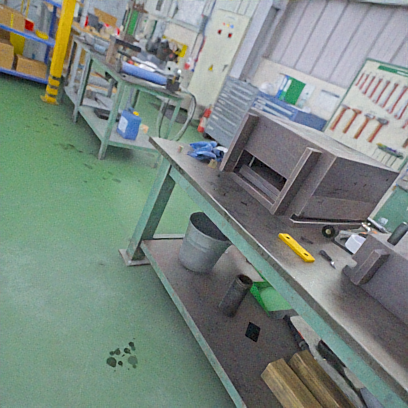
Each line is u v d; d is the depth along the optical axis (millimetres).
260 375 1311
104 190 2471
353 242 1297
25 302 1383
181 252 1748
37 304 1396
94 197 2327
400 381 732
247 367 1320
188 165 1455
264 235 1116
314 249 1177
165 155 1503
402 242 1098
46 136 2923
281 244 1106
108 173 2753
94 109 3393
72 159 2723
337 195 1304
